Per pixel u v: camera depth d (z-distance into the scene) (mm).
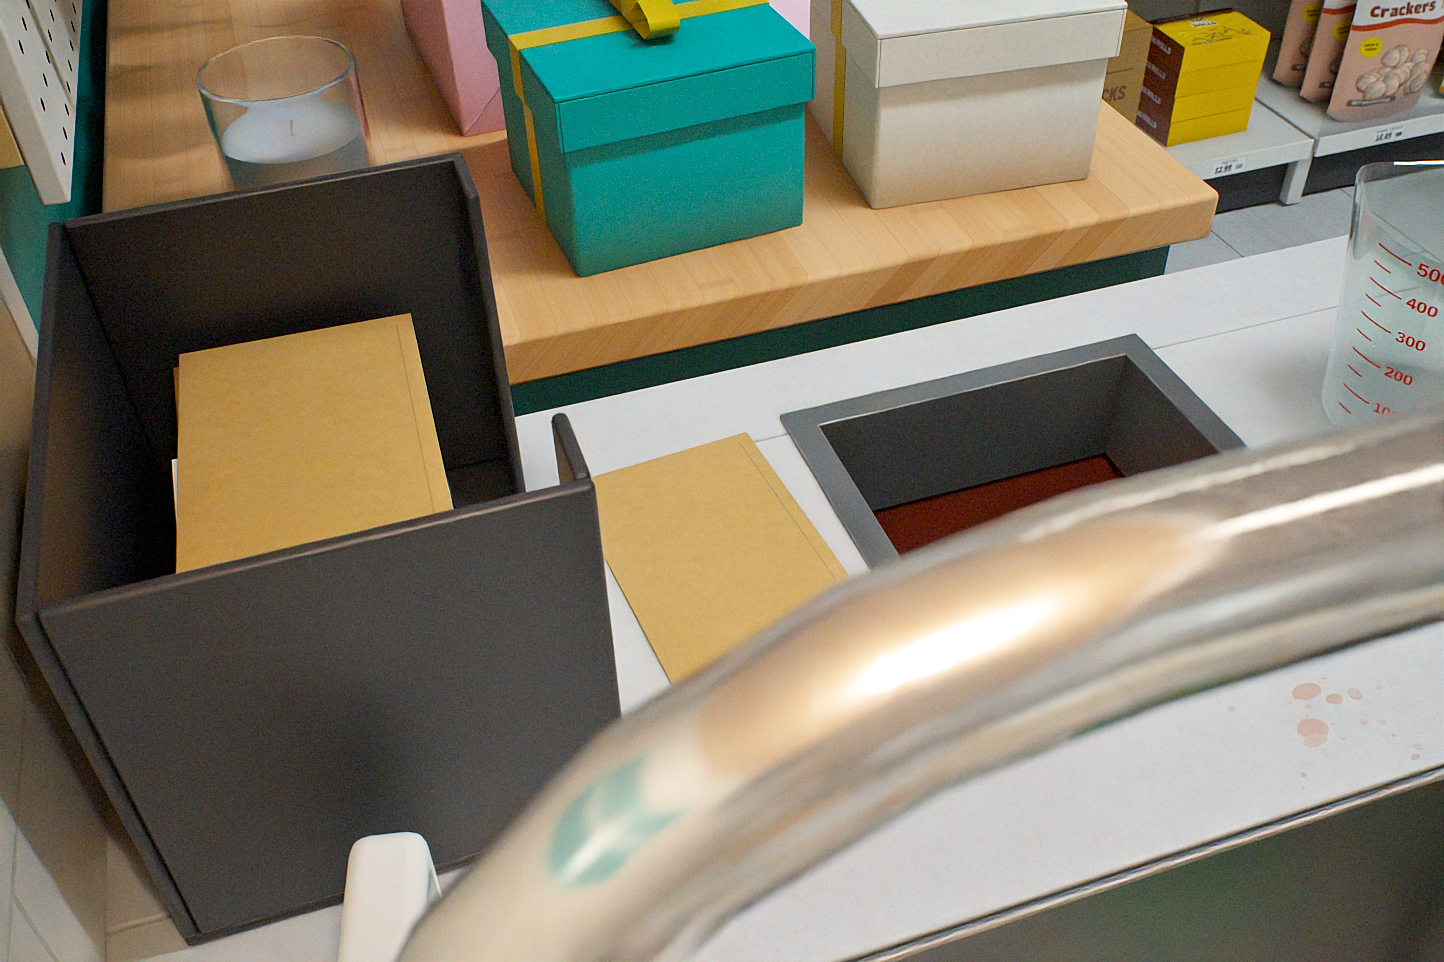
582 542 371
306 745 386
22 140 558
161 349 510
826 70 795
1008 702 108
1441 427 120
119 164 818
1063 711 110
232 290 504
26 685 410
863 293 724
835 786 107
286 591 348
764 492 579
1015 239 735
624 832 109
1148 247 769
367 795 407
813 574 542
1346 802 457
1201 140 2395
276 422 470
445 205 510
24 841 375
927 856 445
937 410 630
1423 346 542
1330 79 2451
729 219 724
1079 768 469
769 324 717
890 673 106
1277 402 619
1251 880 466
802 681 109
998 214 749
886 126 723
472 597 370
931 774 109
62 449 396
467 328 547
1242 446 593
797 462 595
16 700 397
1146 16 2571
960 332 666
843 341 754
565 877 111
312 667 368
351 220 502
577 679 405
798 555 550
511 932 113
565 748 423
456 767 412
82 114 908
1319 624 114
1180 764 470
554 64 667
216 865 405
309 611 355
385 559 352
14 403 471
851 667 108
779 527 563
